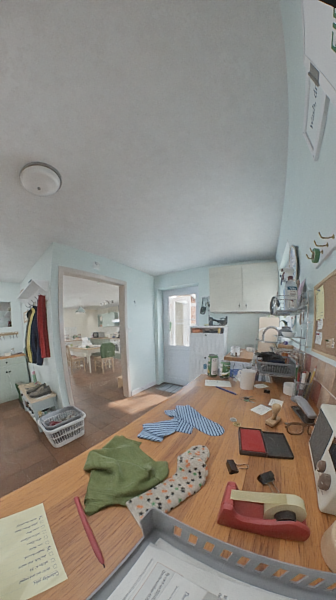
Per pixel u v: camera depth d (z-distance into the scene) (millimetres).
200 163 638
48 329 1730
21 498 198
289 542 124
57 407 1872
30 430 1673
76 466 310
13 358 2433
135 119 358
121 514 208
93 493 236
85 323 7416
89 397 2834
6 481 892
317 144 176
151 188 883
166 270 2803
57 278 1605
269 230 1264
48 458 1275
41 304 1615
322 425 258
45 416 1576
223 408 589
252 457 325
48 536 147
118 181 789
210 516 200
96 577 105
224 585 92
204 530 176
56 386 1852
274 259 1897
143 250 1976
